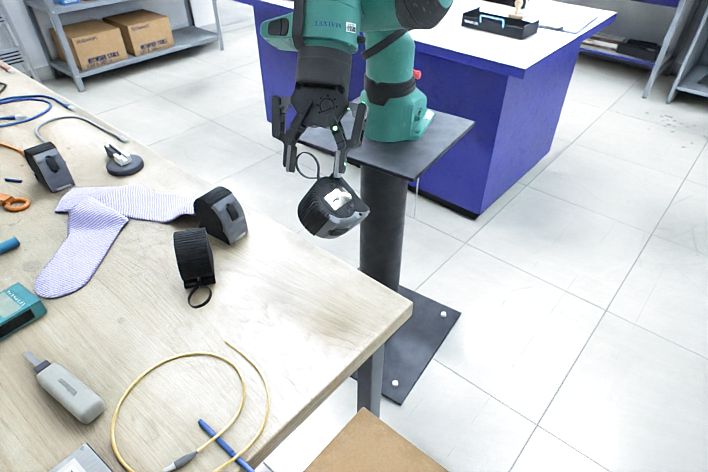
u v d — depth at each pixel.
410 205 2.299
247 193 2.358
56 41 3.296
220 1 5.182
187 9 4.003
